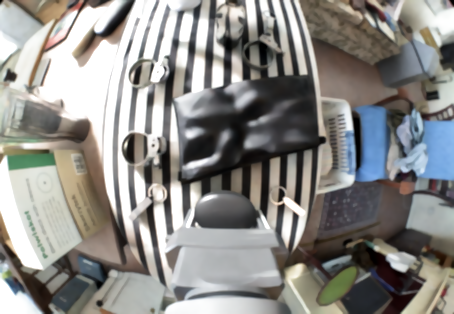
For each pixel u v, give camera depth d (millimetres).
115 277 890
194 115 169
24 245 69
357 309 450
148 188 212
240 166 201
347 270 561
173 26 199
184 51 205
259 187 225
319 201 1073
